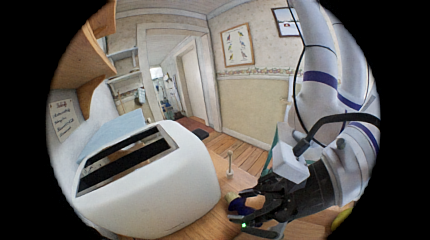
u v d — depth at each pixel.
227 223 0.123
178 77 2.458
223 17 0.800
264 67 0.904
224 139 1.794
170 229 0.083
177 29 0.824
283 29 0.477
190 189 0.089
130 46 0.584
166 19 0.646
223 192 0.199
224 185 0.218
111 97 0.633
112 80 0.530
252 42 0.822
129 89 0.775
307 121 0.147
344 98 0.130
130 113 0.393
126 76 0.618
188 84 2.554
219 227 0.116
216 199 0.154
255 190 0.140
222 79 1.437
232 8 0.618
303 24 0.075
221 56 1.239
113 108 0.637
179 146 0.103
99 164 0.067
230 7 0.612
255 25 0.649
